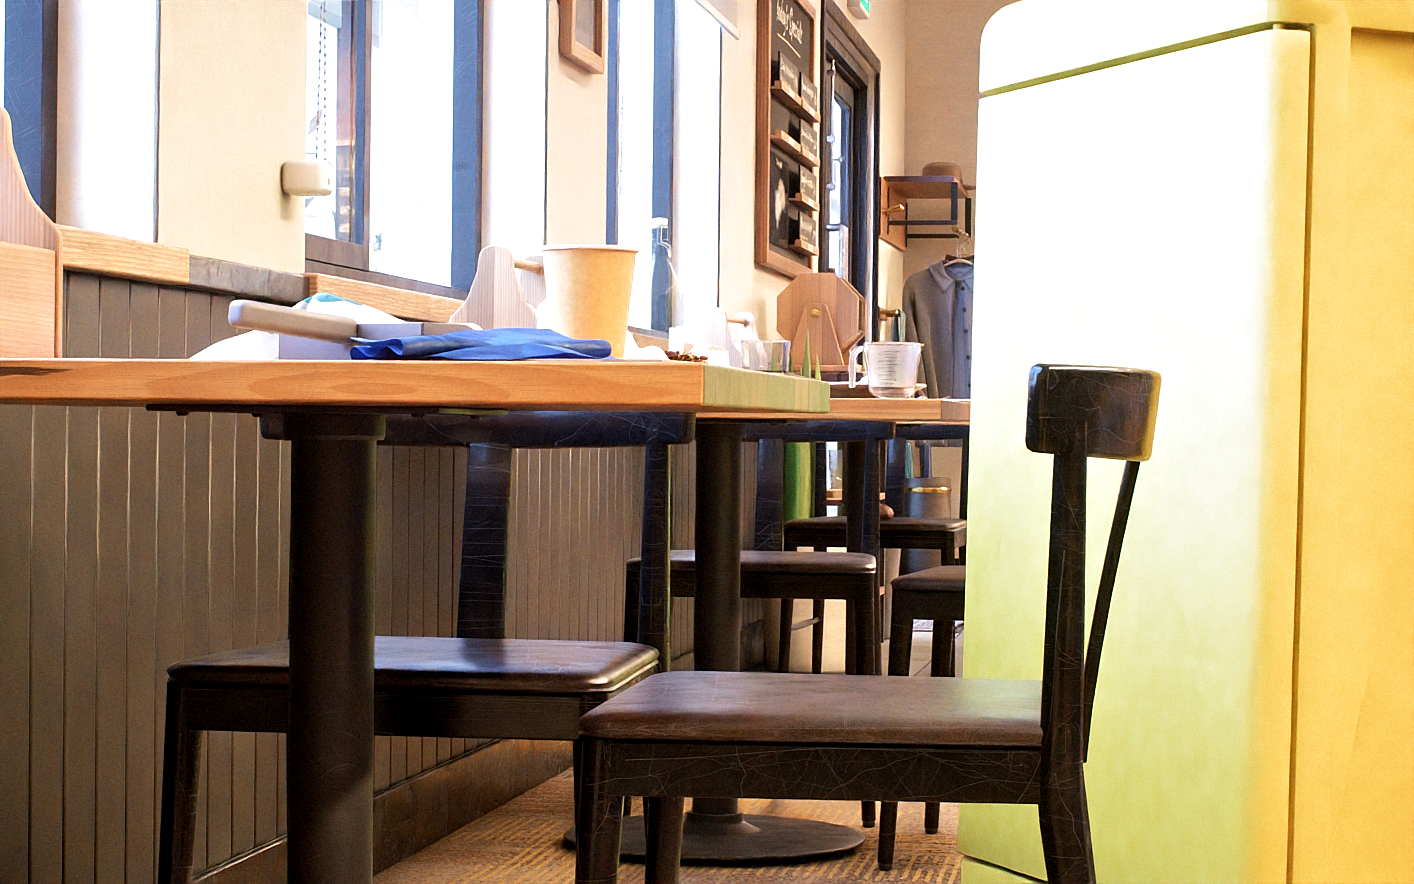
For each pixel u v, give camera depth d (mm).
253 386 2192
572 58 5828
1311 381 3417
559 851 4727
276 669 2773
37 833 3142
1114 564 2466
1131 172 3712
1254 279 3418
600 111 6191
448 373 2167
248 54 3833
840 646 8229
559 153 5782
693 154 7853
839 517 7567
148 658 3481
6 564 3053
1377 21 3444
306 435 2554
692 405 2140
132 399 2208
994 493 4065
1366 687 3484
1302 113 3410
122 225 3507
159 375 2204
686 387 2138
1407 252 3479
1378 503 3467
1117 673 3709
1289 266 3406
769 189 8573
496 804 5245
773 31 8666
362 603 2573
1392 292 3472
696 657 4789
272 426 3147
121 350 3382
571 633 5948
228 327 3767
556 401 2154
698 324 7851
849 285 8764
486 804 5167
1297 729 3414
